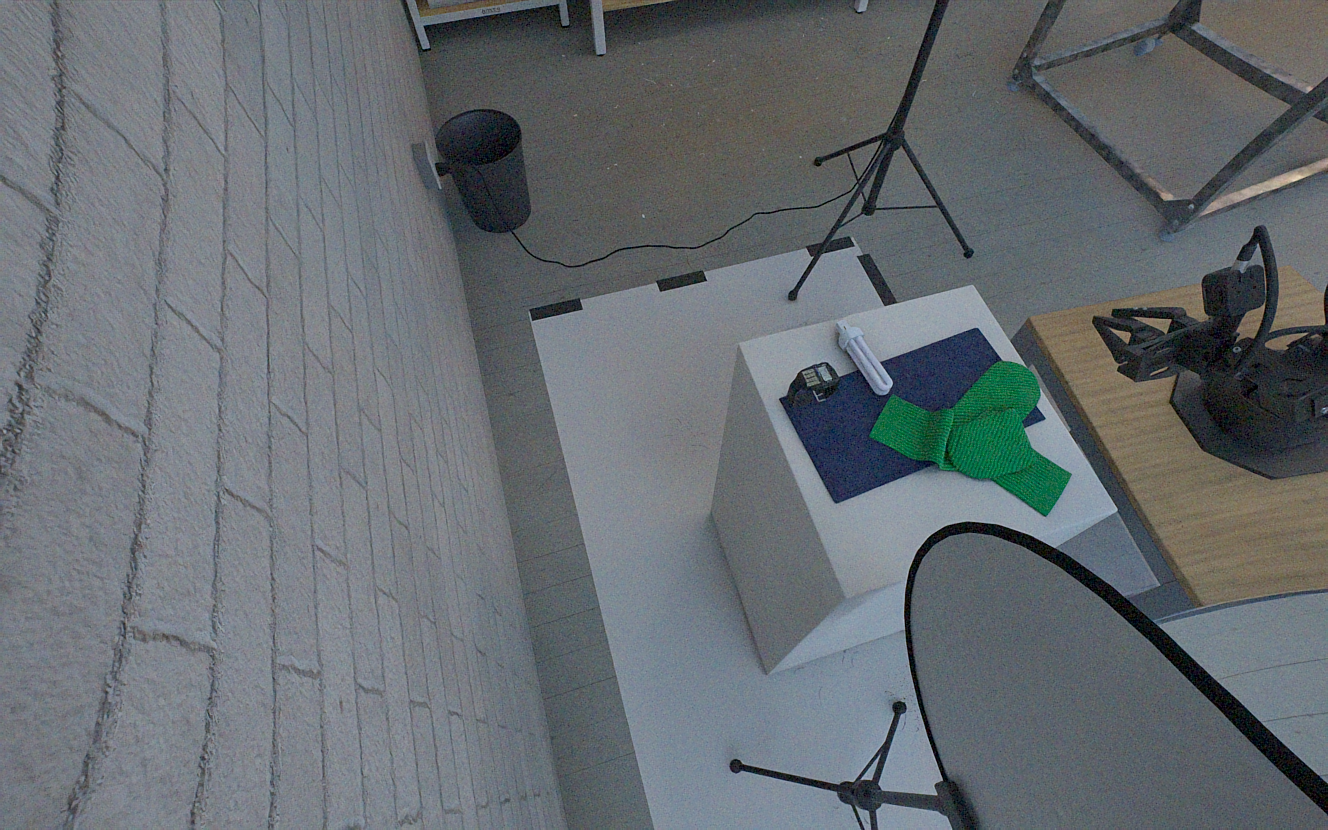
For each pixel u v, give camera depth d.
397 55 1.997
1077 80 2.713
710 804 1.466
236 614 0.423
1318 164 2.304
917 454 0.967
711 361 2.020
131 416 0.375
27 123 0.383
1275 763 0.414
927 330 1.089
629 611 1.660
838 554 0.906
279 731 0.438
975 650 0.720
